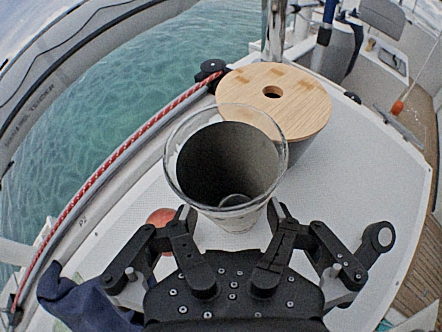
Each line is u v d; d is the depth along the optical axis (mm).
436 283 621
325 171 264
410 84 1588
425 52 1147
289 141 172
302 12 744
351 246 212
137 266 87
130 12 633
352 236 218
